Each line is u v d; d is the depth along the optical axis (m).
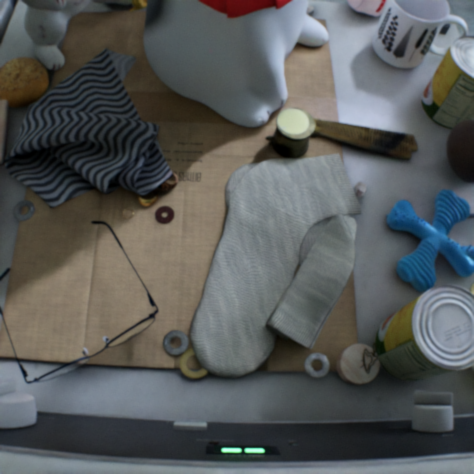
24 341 0.461
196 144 0.556
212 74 0.507
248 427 0.405
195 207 0.525
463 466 0.281
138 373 0.459
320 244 0.484
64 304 0.478
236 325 0.468
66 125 0.515
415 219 0.509
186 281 0.492
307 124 0.522
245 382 0.460
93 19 0.633
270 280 0.487
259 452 0.316
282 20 0.478
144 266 0.497
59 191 0.518
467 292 0.398
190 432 0.378
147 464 0.287
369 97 0.600
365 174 0.555
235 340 0.462
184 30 0.476
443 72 0.531
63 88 0.569
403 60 0.607
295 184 0.520
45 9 0.526
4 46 0.618
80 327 0.470
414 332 0.384
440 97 0.553
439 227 0.507
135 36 0.621
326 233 0.488
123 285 0.488
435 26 0.547
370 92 0.604
